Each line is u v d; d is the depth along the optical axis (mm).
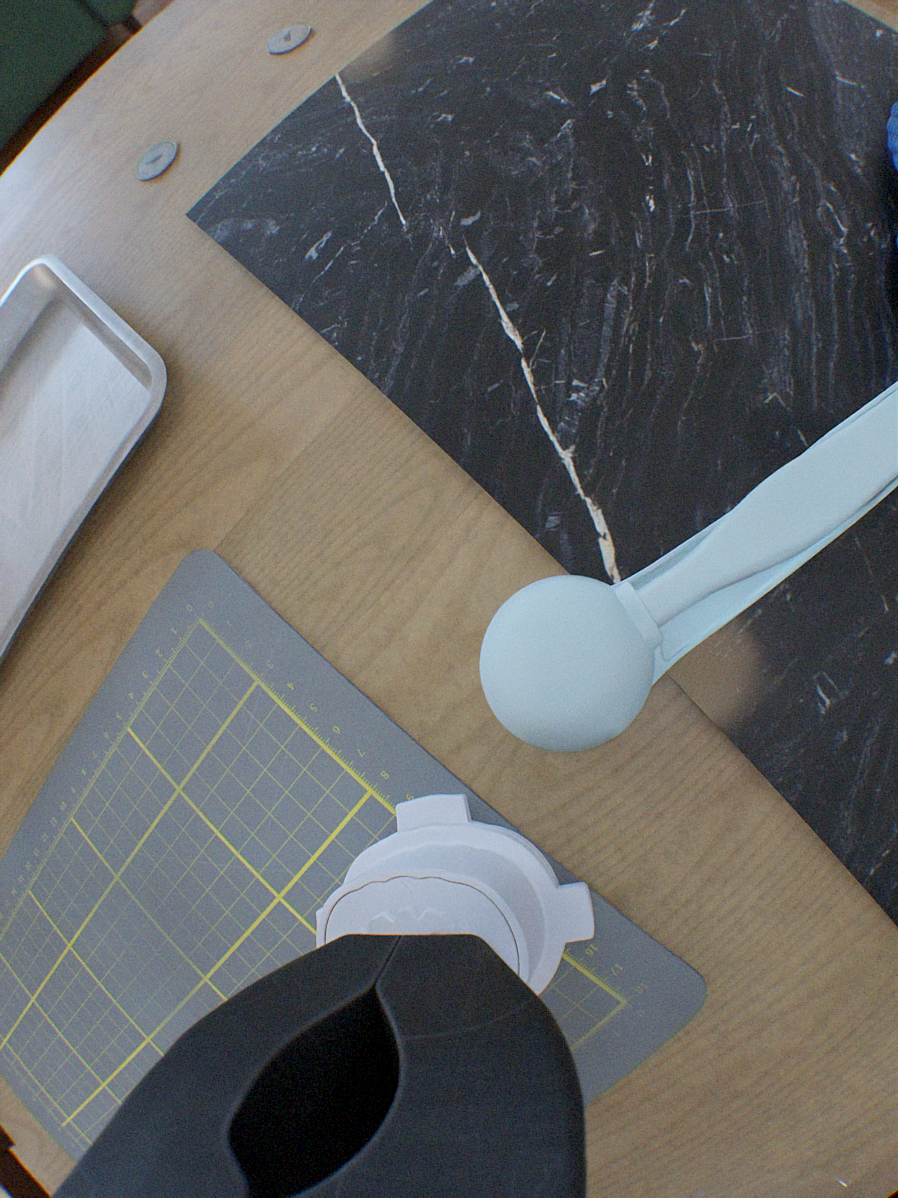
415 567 210
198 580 231
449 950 118
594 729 128
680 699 181
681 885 171
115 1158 56
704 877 169
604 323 201
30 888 237
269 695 216
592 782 184
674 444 189
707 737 176
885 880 148
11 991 234
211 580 229
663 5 214
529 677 131
